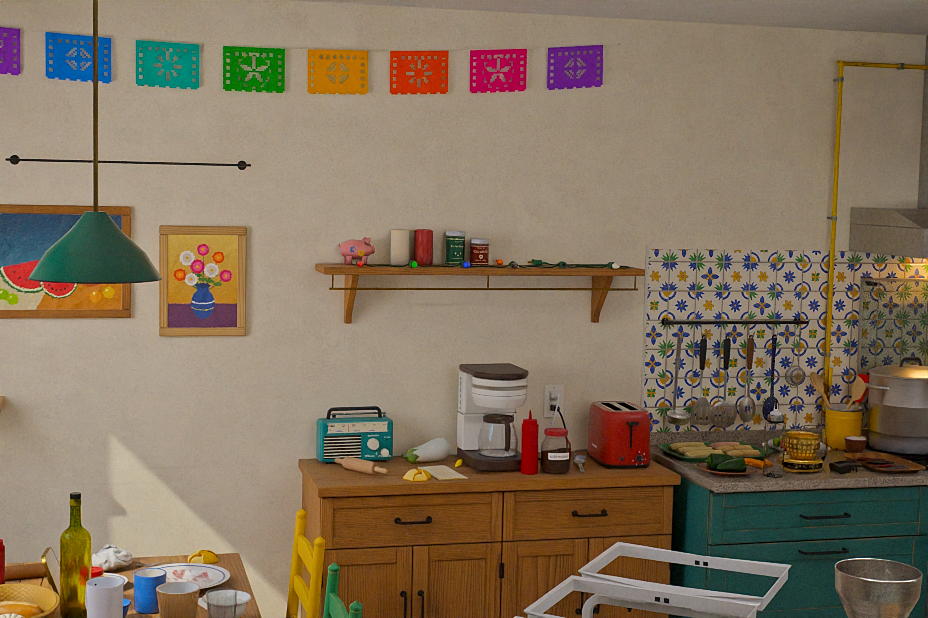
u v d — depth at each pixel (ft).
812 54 16.370
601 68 15.678
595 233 15.904
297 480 15.307
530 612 8.807
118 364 14.707
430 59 15.236
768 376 16.608
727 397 16.499
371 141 15.158
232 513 15.161
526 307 15.781
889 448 15.981
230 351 14.990
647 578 14.965
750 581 14.658
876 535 14.963
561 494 14.603
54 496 14.671
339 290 15.225
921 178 16.808
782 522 14.687
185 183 14.704
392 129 15.204
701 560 10.285
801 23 15.838
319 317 15.198
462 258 15.303
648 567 14.955
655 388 16.257
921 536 15.105
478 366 15.181
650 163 15.991
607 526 14.768
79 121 14.377
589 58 15.636
